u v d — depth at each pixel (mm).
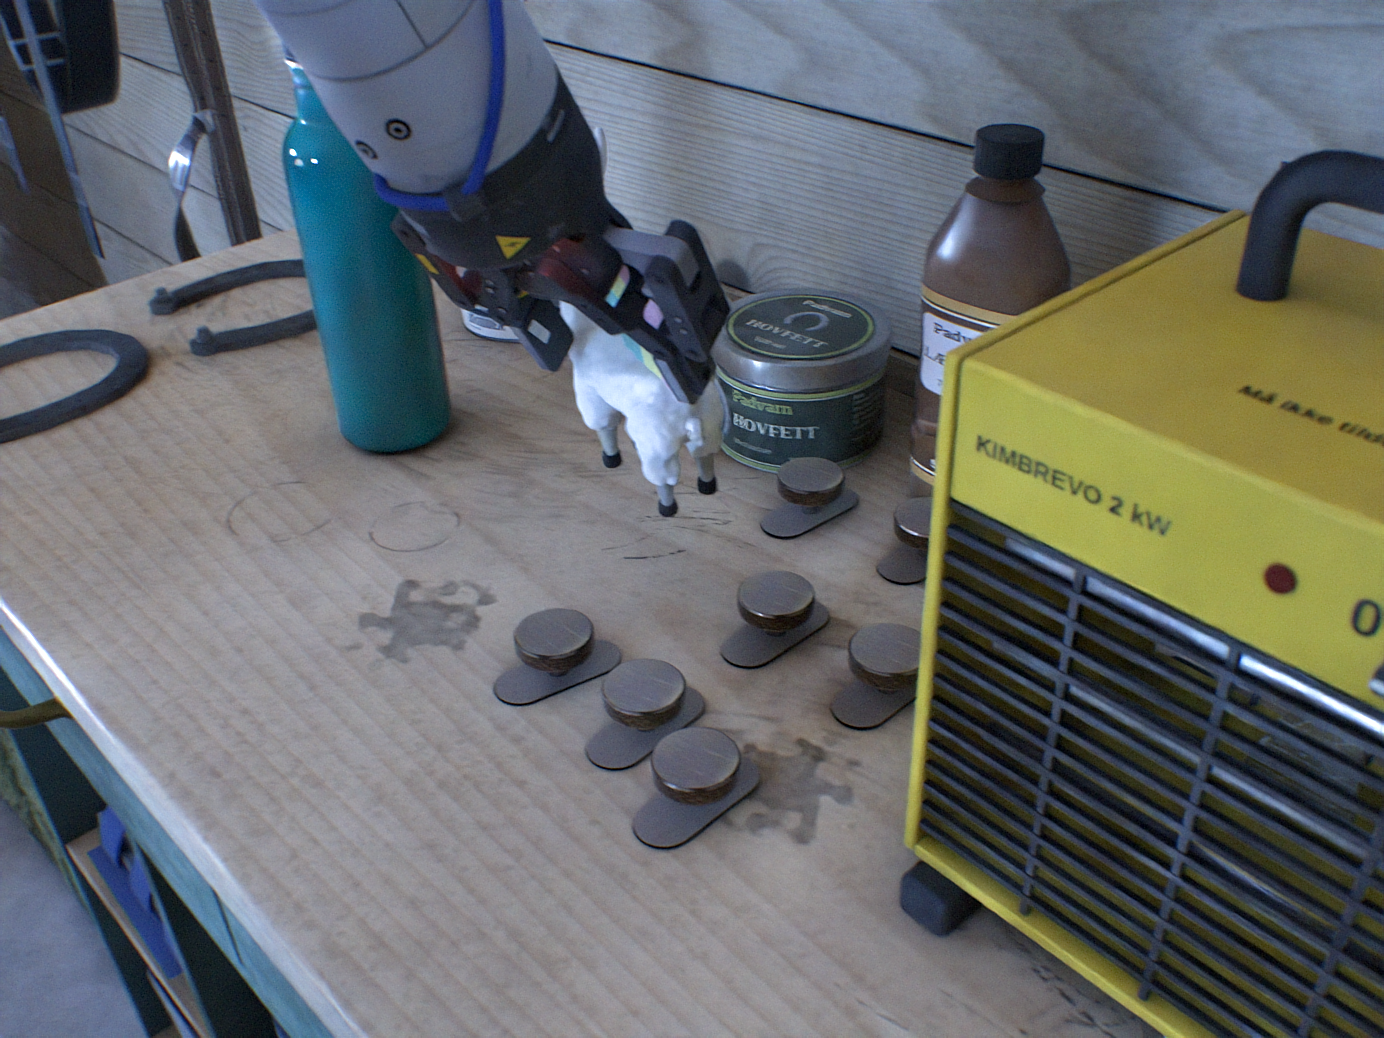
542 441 818
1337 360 372
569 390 874
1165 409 352
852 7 760
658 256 472
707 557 707
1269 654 343
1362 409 348
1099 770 411
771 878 520
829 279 867
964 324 656
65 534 748
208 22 1151
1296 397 355
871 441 782
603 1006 473
